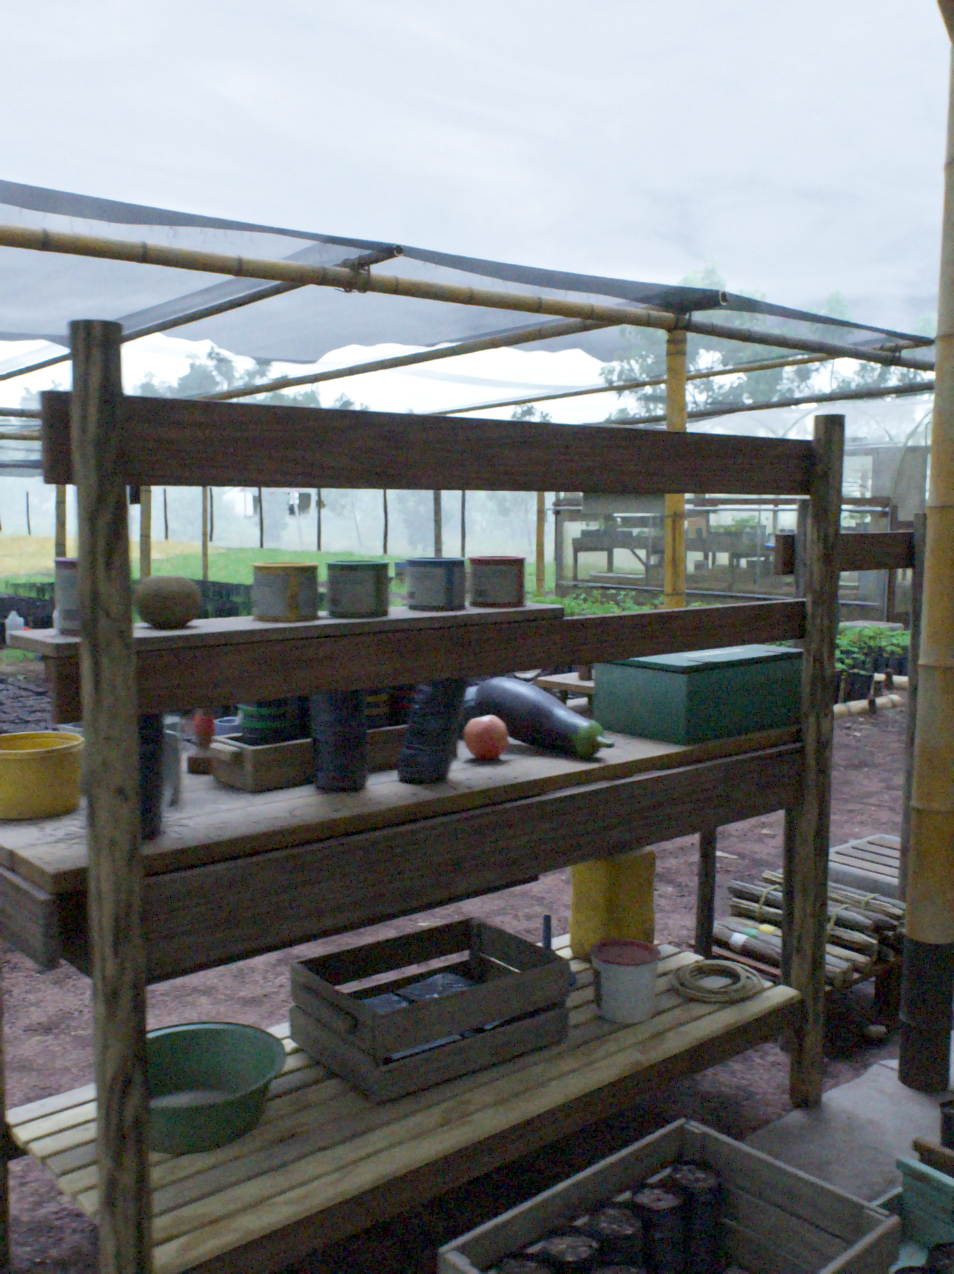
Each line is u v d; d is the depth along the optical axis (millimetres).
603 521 16374
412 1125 1925
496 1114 1961
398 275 5043
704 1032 2270
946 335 2391
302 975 2147
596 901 2588
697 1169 1633
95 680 1411
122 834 1436
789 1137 2353
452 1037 2098
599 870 2573
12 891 1531
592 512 2027
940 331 2407
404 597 16365
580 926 2620
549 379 8410
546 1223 1505
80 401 1378
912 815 2529
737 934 2933
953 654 2441
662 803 2145
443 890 1831
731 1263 1645
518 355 7442
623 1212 1520
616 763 2096
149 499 10158
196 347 6698
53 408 1406
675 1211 1530
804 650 2409
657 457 2088
